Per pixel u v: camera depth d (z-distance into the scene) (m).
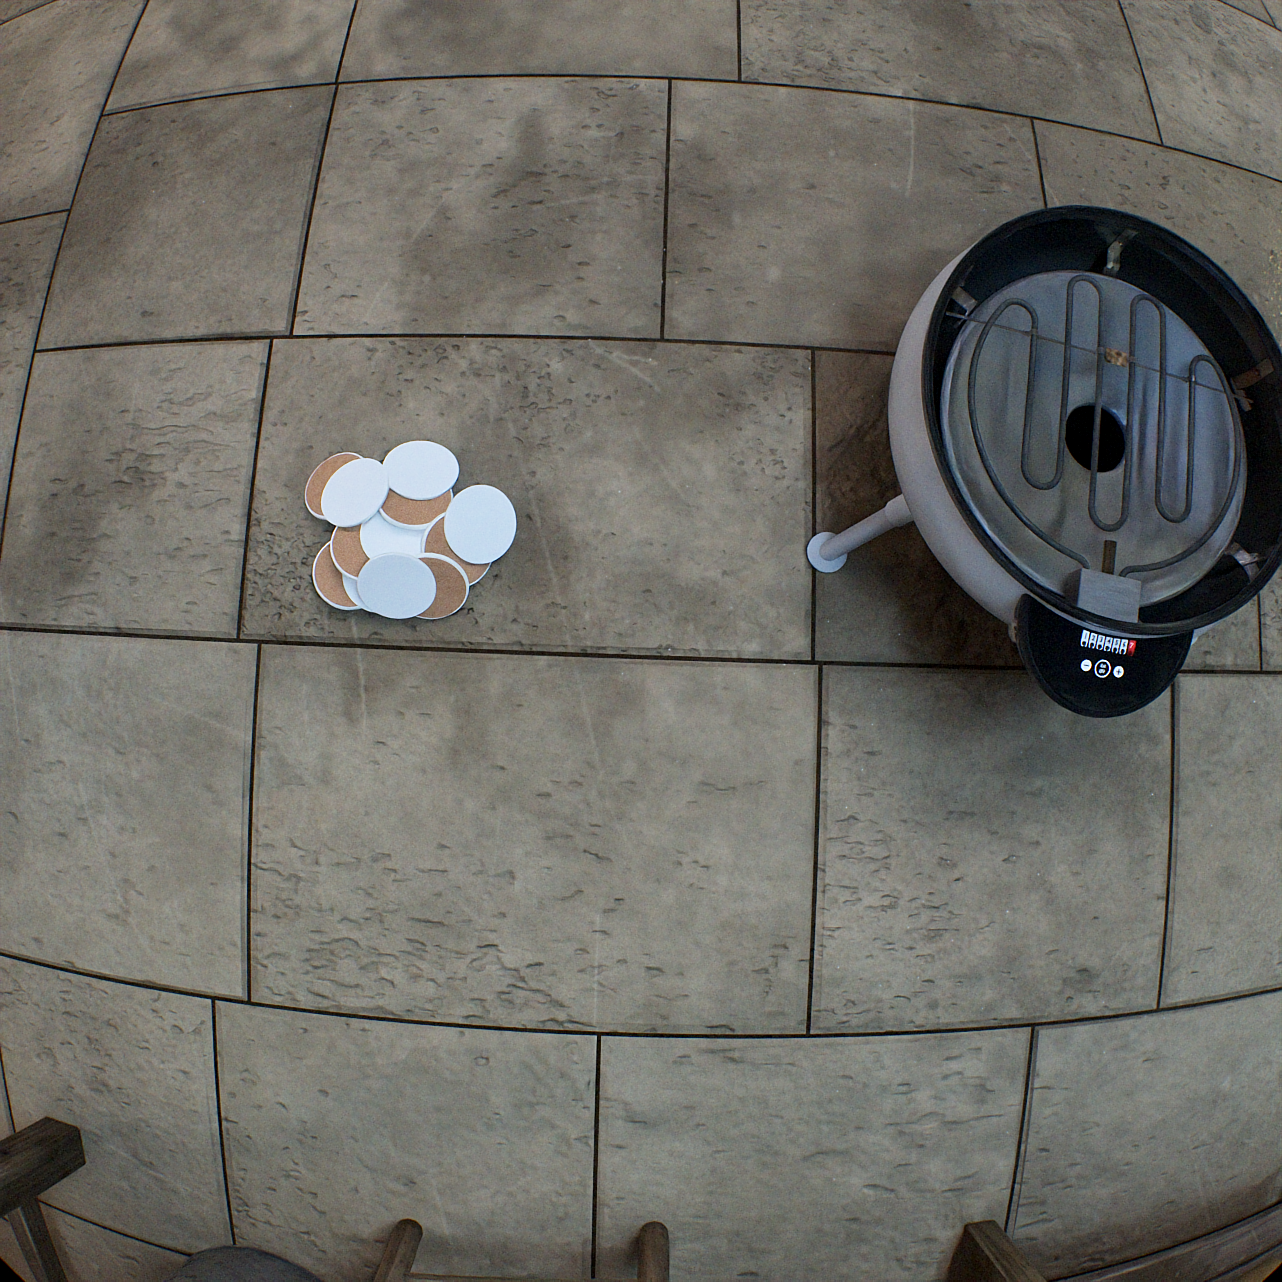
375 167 1.185
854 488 1.137
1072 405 0.953
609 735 1.094
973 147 1.207
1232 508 0.924
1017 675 1.111
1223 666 1.119
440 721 1.092
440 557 1.057
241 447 1.131
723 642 1.110
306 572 1.112
